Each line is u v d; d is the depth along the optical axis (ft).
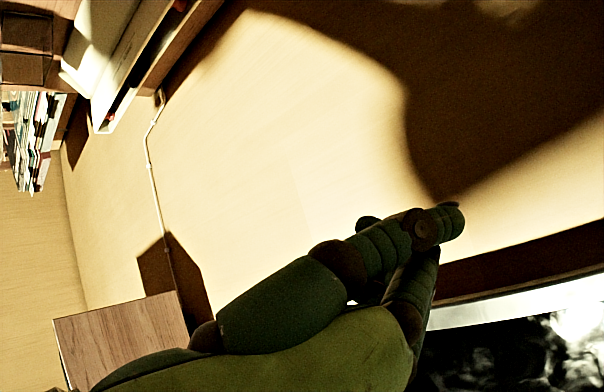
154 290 2.824
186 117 2.209
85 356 1.622
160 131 2.487
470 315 0.862
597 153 0.786
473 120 1.030
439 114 1.107
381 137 1.268
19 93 2.490
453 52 1.047
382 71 1.237
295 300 0.325
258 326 0.307
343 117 1.377
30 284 4.444
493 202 1.009
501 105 0.964
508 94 0.945
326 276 0.351
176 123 2.307
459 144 1.070
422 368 0.965
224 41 1.876
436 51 1.087
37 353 4.181
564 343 0.690
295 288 0.335
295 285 0.338
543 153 0.892
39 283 4.539
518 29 0.895
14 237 4.486
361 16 1.270
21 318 4.199
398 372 0.336
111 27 1.464
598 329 0.634
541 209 0.908
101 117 1.769
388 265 0.395
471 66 1.013
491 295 0.826
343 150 1.391
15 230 4.525
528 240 0.939
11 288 4.238
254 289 0.347
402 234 0.406
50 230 4.896
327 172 1.456
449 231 0.439
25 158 3.110
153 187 2.590
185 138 2.234
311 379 0.289
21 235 4.567
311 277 0.347
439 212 0.445
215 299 2.146
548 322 0.719
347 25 1.318
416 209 0.423
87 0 1.376
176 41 1.975
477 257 1.054
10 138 3.368
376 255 0.386
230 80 1.860
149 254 2.815
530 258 0.937
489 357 0.824
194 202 2.212
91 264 4.325
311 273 0.351
